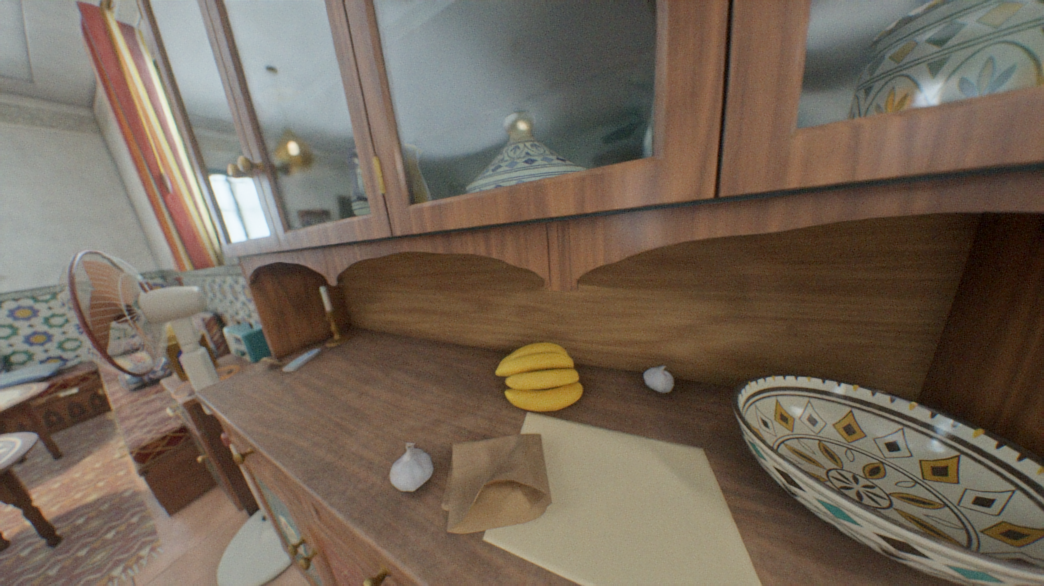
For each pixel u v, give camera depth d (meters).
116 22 1.164
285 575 0.906
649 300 0.493
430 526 0.303
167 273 2.620
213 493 1.261
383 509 0.328
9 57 1.685
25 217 2.053
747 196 0.193
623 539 0.267
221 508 1.180
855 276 0.353
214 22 0.436
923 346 0.337
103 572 0.951
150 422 1.237
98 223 2.381
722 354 0.458
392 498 0.341
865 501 0.259
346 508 0.335
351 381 0.644
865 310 0.356
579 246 0.265
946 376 0.320
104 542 1.063
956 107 0.128
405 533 0.298
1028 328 0.248
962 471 0.247
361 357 0.770
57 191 2.185
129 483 1.362
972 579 0.171
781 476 0.260
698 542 0.256
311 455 0.428
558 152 0.502
